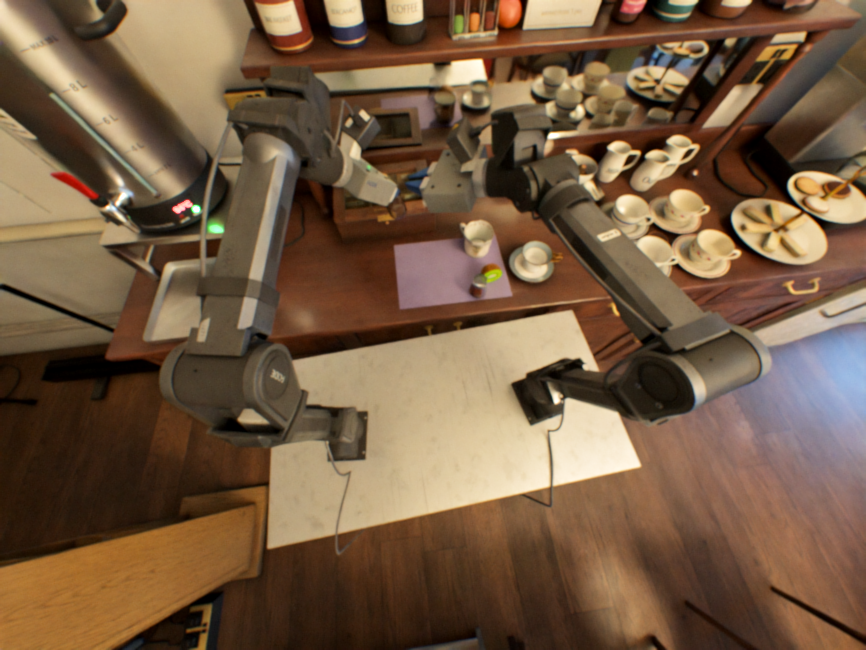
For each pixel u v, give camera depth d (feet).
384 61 1.813
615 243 1.024
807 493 4.457
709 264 2.609
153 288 2.597
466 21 1.959
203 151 2.198
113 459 4.788
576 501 4.454
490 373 2.245
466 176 1.513
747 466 4.621
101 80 1.526
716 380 0.800
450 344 2.349
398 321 2.429
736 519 4.330
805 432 4.819
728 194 2.982
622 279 0.966
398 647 3.798
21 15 1.256
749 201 2.848
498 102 2.542
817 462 4.632
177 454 4.807
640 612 3.910
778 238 2.626
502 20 1.846
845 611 3.886
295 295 2.547
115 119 1.630
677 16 1.883
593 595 3.989
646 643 3.782
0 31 1.243
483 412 2.124
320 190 2.645
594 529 4.302
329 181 1.413
